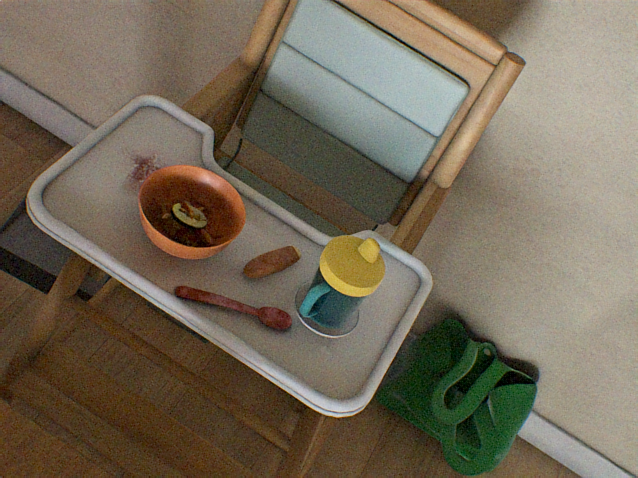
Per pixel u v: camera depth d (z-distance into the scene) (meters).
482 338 1.855
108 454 1.290
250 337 1.004
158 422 1.347
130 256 1.019
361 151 1.312
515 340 1.817
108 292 1.633
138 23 1.764
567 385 1.827
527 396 1.809
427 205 1.261
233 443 1.722
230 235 1.057
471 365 1.787
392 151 1.292
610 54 1.373
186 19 1.704
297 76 1.293
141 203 1.021
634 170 1.471
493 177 1.604
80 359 1.369
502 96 1.198
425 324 1.906
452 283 1.801
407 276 1.147
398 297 1.119
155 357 1.255
